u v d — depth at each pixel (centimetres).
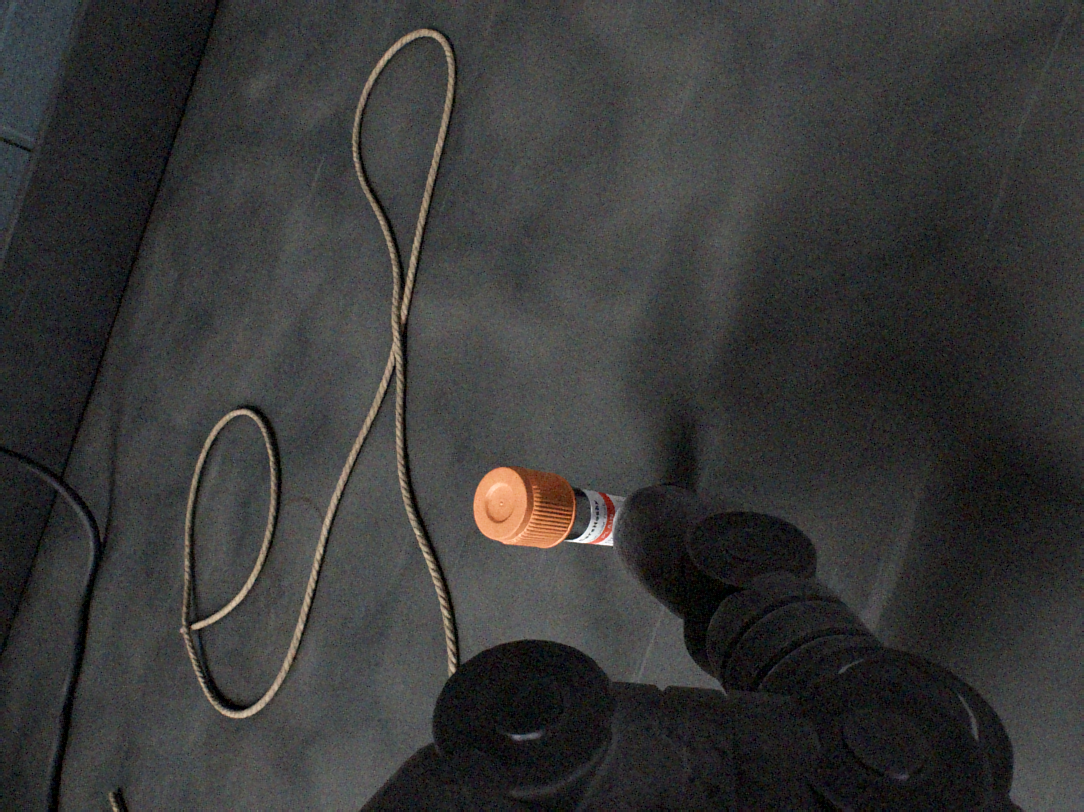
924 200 18.8
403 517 29.3
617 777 8.1
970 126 18.5
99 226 53.6
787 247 21.0
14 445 52.9
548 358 26.1
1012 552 16.0
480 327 28.8
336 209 38.1
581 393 24.8
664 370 22.8
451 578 26.9
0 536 53.6
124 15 51.7
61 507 54.5
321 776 29.1
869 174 19.9
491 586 25.5
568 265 26.5
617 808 8.0
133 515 46.0
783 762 7.9
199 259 48.1
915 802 7.5
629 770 8.1
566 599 23.3
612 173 26.0
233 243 45.3
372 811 7.8
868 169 20.0
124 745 40.2
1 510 53.3
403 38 36.7
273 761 31.3
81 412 55.5
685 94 24.7
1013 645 15.6
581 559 23.3
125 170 53.9
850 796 7.6
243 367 40.9
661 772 8.1
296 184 41.6
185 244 50.2
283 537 34.6
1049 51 17.7
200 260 48.0
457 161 32.2
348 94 39.9
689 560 13.5
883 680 8.9
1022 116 17.8
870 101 20.4
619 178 25.8
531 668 9.3
